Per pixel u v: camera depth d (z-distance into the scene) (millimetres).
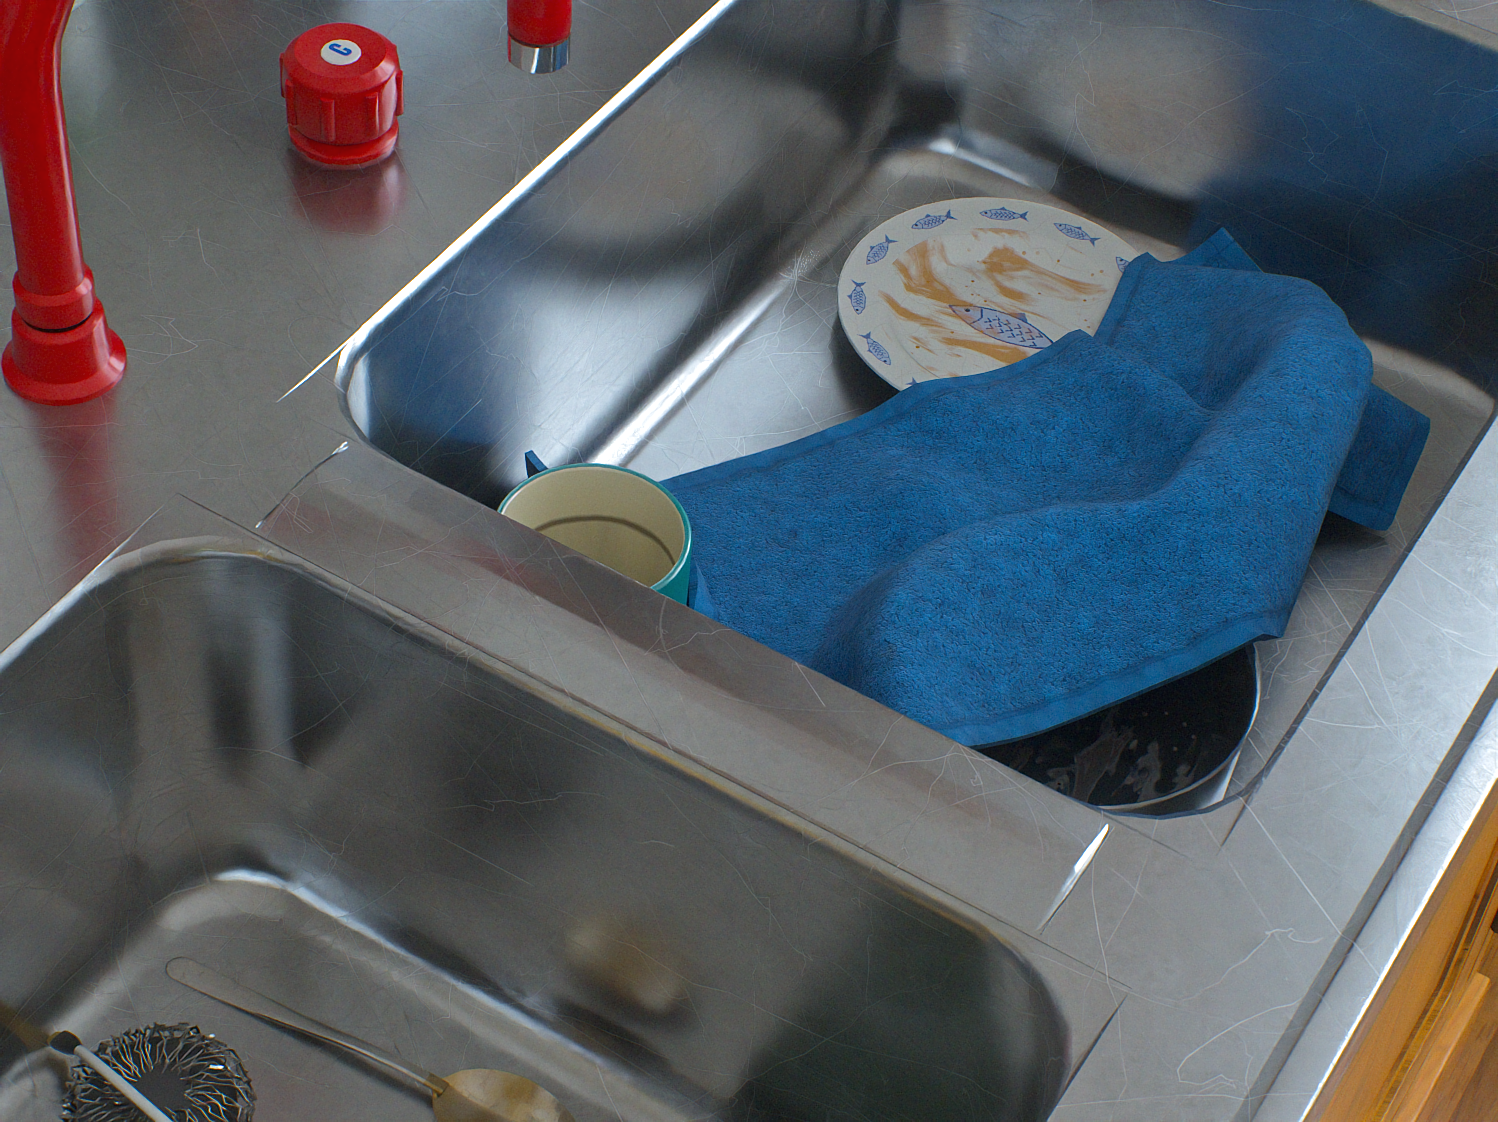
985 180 1539
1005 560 1246
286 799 1161
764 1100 1106
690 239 1389
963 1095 1033
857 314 1440
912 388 1395
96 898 1145
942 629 1217
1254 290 1415
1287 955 972
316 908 1184
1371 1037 1338
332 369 1139
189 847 1177
